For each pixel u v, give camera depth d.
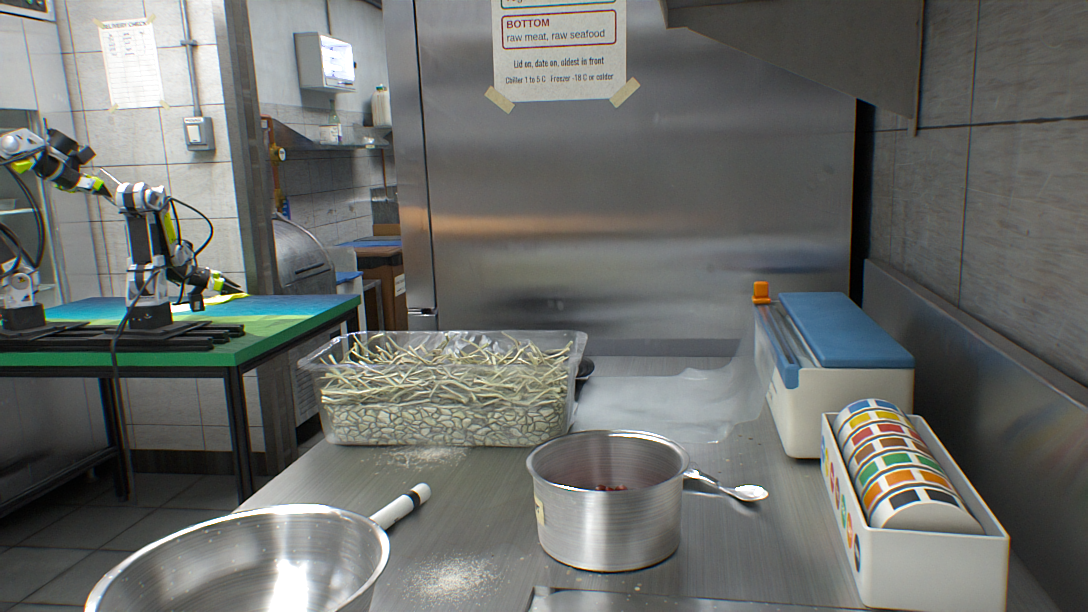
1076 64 0.579
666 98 1.240
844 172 1.214
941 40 0.888
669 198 1.269
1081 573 0.525
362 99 5.516
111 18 2.863
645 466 0.721
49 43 2.835
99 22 2.872
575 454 0.728
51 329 2.089
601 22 1.234
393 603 0.599
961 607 0.552
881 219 1.166
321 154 4.904
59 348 2.017
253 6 4.175
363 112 5.531
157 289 2.016
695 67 1.223
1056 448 0.556
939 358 0.814
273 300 2.621
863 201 1.288
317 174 4.850
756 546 0.659
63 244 2.881
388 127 5.480
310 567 0.592
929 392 0.849
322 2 4.943
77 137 2.981
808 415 0.811
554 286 1.333
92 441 3.011
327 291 3.613
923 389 0.871
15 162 2.042
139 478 3.164
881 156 1.165
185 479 3.129
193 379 3.099
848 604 0.573
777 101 1.211
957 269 0.833
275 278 3.087
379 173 5.800
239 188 2.901
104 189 2.186
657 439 0.710
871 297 1.121
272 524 0.597
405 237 1.370
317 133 4.856
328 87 4.669
